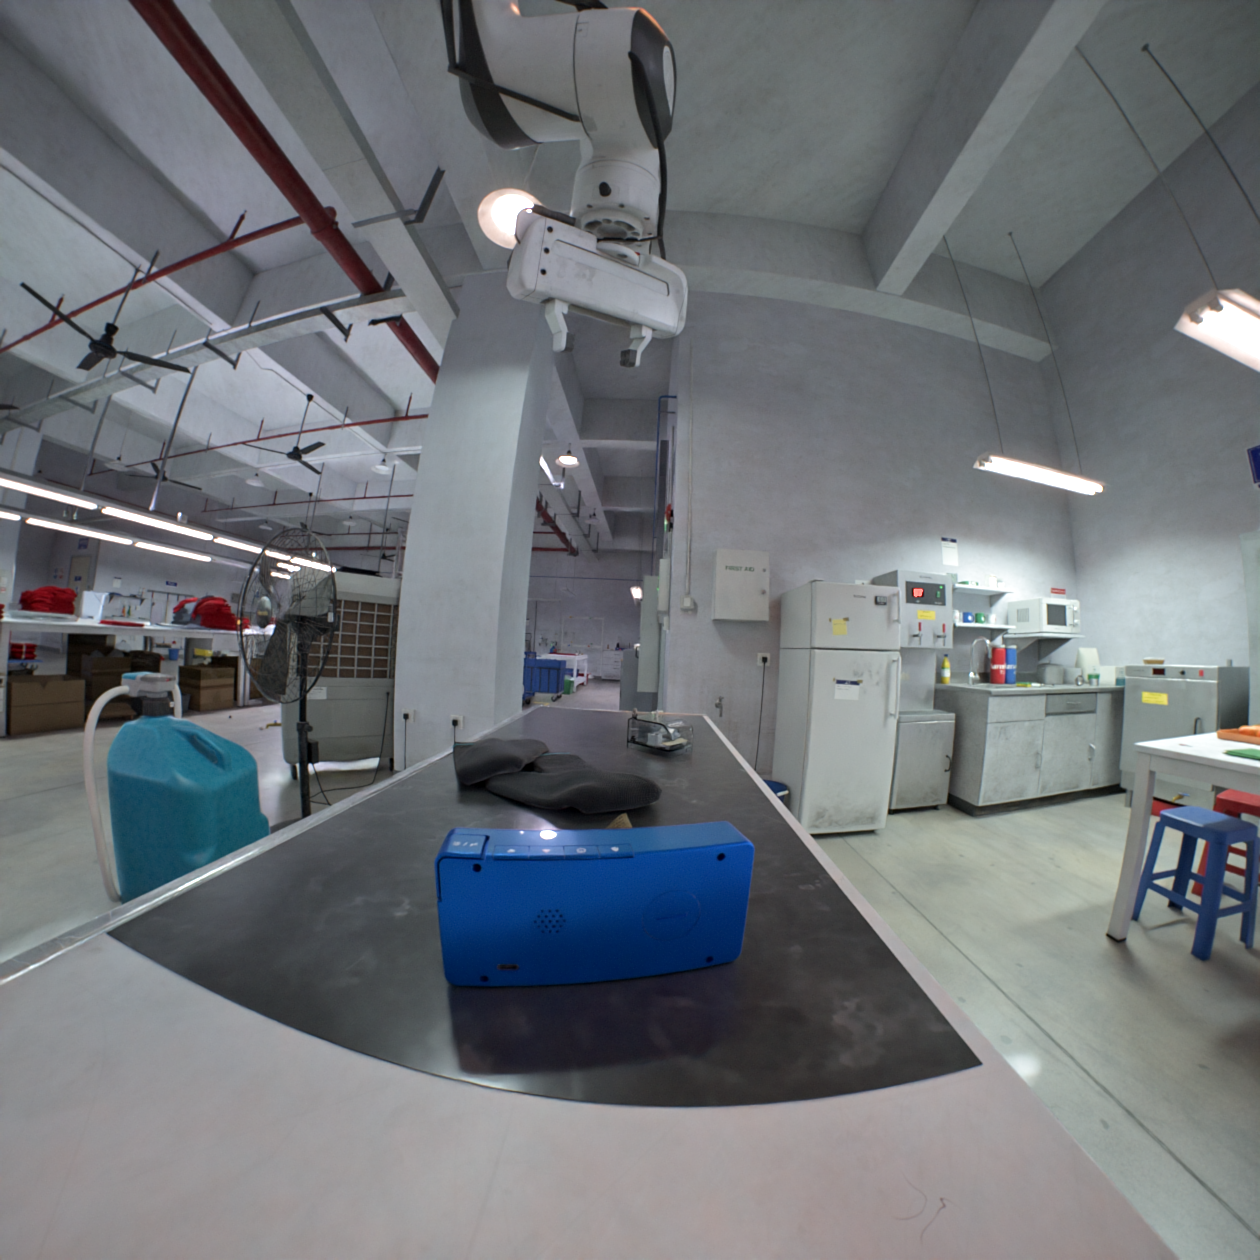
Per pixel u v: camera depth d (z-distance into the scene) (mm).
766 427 2840
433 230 2787
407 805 308
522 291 302
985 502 2768
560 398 4777
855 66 1434
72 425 4036
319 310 2419
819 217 2620
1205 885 697
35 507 4531
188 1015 79
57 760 1418
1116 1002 623
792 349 2890
